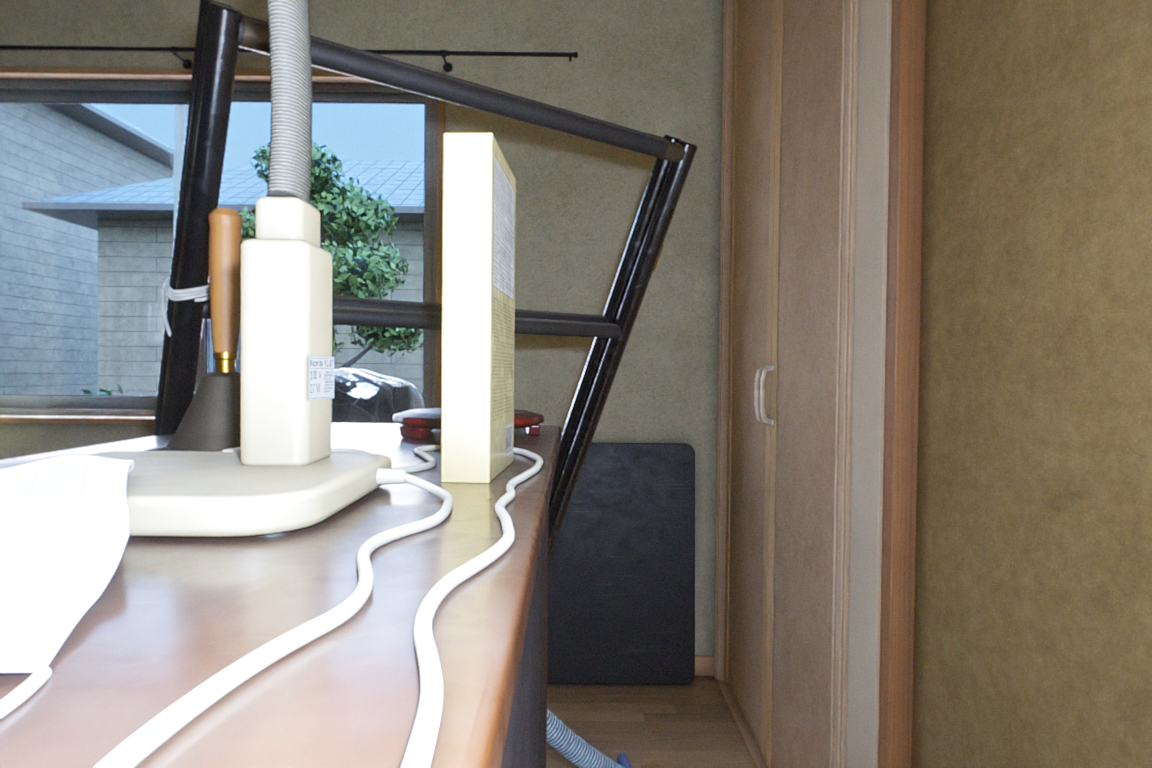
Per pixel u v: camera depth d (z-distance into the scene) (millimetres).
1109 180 762
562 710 2281
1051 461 850
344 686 155
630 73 2520
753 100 2190
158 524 280
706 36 2519
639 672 2472
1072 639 811
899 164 1172
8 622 177
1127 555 732
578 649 2476
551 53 2427
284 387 371
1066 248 827
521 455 580
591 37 2517
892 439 1184
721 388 2494
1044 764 856
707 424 2544
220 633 185
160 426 767
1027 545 893
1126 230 738
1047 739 852
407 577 236
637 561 2495
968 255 1033
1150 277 706
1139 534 717
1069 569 817
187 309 714
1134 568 723
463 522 323
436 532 302
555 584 2489
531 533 305
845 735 1351
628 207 2529
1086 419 792
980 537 996
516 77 2519
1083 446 797
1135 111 727
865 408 1278
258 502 284
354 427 841
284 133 379
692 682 2497
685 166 984
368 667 165
